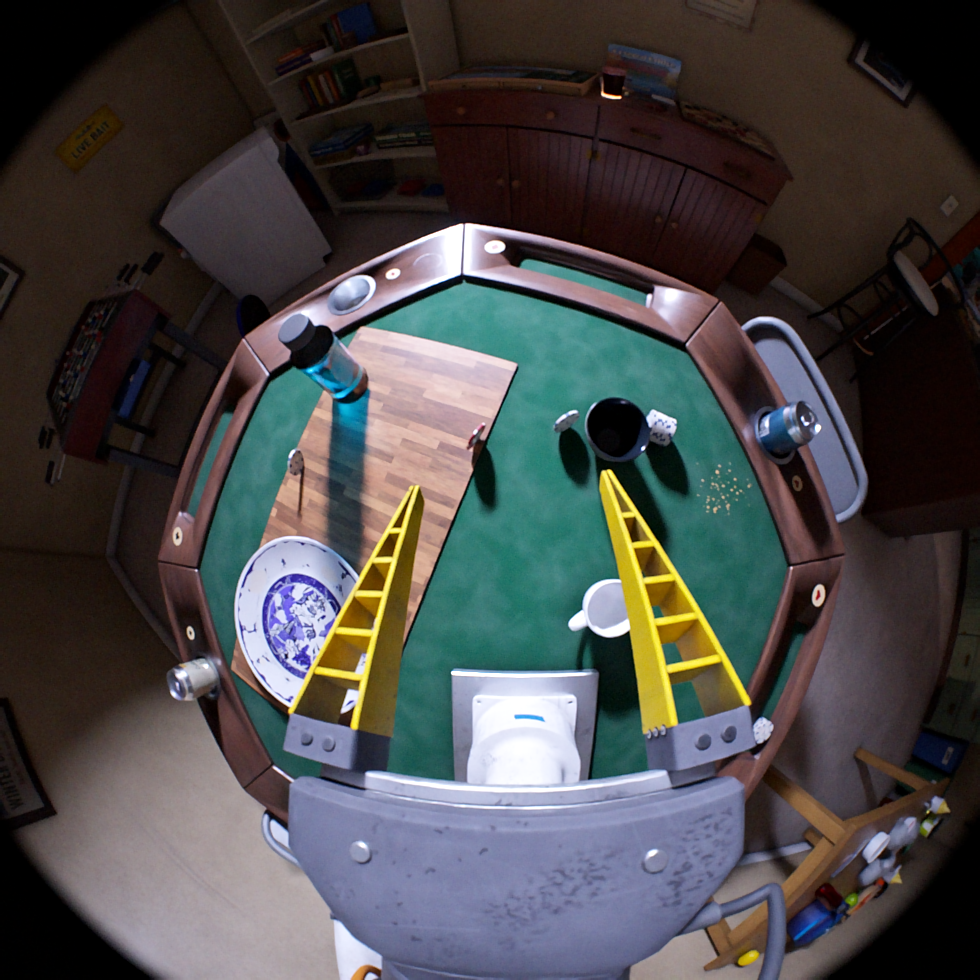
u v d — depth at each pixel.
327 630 0.393
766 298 1.234
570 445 0.418
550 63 0.585
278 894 0.333
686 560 0.380
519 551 0.402
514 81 0.554
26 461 0.561
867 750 0.695
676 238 1.002
